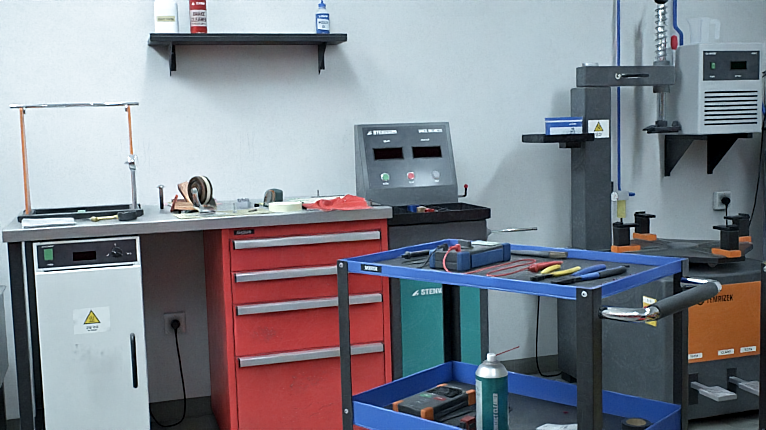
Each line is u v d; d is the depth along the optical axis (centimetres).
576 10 400.8
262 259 301.0
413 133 363.7
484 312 341.2
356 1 369.6
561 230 408.0
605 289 156.4
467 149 390.4
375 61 374.3
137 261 286.0
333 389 312.6
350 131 373.6
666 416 178.6
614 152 413.0
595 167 383.9
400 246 328.4
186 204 306.6
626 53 410.4
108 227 281.6
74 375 280.7
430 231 331.5
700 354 328.0
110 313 282.4
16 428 342.8
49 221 288.1
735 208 436.3
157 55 347.3
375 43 373.6
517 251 204.5
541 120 400.2
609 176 386.4
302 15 363.2
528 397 209.2
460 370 223.2
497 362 177.0
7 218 335.8
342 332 194.1
